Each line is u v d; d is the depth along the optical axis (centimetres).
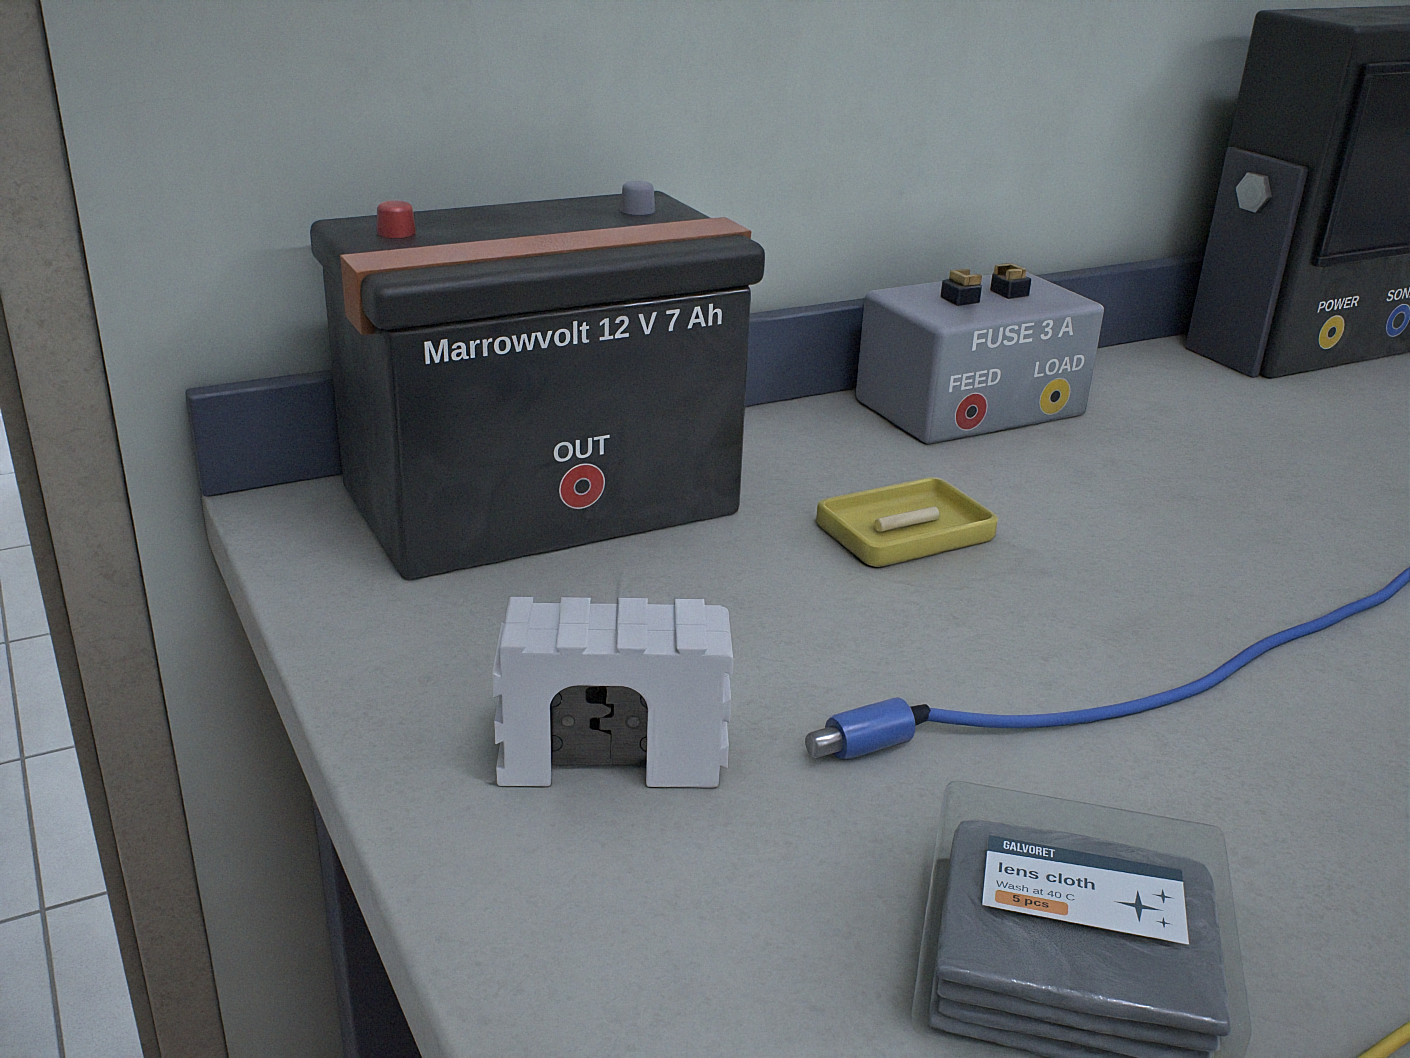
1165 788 46.5
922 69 73.0
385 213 55.7
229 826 73.3
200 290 60.5
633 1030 36.4
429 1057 37.6
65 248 57.6
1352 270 80.9
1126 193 83.6
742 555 60.0
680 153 68.5
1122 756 48.0
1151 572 60.1
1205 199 86.9
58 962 143.3
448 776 45.6
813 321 74.6
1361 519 65.6
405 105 61.2
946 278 79.9
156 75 56.0
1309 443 73.6
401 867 41.6
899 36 71.4
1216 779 47.1
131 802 70.4
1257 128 79.1
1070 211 82.1
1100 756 48.0
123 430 61.6
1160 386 80.3
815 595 57.2
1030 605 57.1
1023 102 77.0
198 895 74.8
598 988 37.7
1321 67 74.6
